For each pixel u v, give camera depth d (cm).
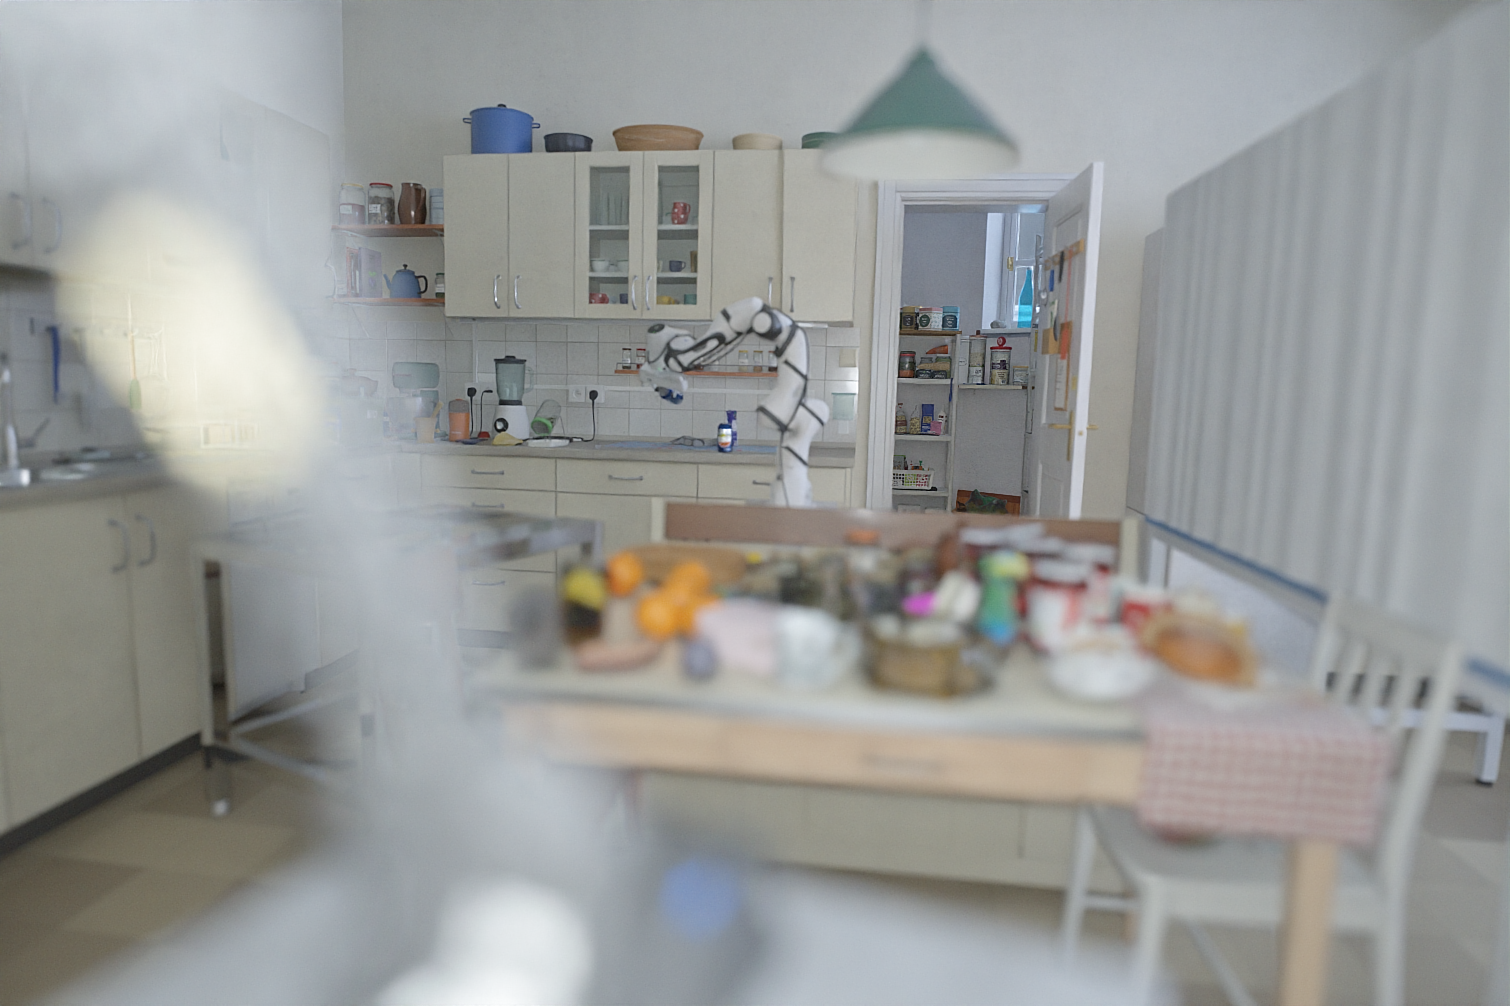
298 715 257.7
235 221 18.2
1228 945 192.9
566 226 387.9
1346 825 111.1
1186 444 247.3
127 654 242.4
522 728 29.0
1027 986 45.3
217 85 17.6
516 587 385.2
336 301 21.0
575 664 133.9
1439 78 142.9
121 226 19.3
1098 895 211.9
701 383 421.2
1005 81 387.6
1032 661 140.5
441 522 285.2
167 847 222.8
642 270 386.6
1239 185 219.6
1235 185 221.7
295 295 19.8
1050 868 203.9
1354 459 164.4
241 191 18.3
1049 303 375.7
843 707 119.2
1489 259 129.9
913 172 162.5
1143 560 367.8
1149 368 369.8
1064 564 141.8
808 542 246.5
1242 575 213.9
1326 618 160.2
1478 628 130.1
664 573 187.1
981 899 209.5
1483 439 129.9
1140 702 121.7
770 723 123.9
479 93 420.6
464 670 26.7
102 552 232.9
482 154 389.4
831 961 47.0
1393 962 133.7
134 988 43.3
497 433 407.4
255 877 210.8
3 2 16.0
